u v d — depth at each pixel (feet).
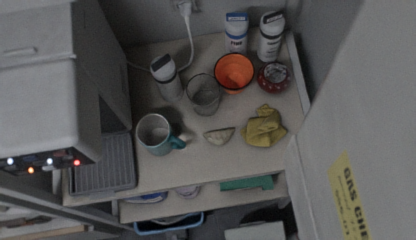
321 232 1.018
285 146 3.129
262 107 3.232
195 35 3.563
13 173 2.166
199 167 3.111
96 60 2.439
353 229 0.745
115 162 3.146
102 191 2.997
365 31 0.553
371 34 0.535
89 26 2.405
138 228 5.076
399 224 0.544
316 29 3.323
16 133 1.902
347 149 0.710
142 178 3.107
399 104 0.488
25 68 2.015
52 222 4.456
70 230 4.411
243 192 4.633
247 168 3.089
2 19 2.115
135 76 3.394
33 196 2.639
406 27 0.443
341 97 0.697
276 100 3.257
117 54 3.074
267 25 2.893
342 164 0.747
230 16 2.862
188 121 3.238
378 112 0.553
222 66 3.211
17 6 0.880
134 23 3.254
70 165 2.189
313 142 0.949
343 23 2.690
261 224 4.676
